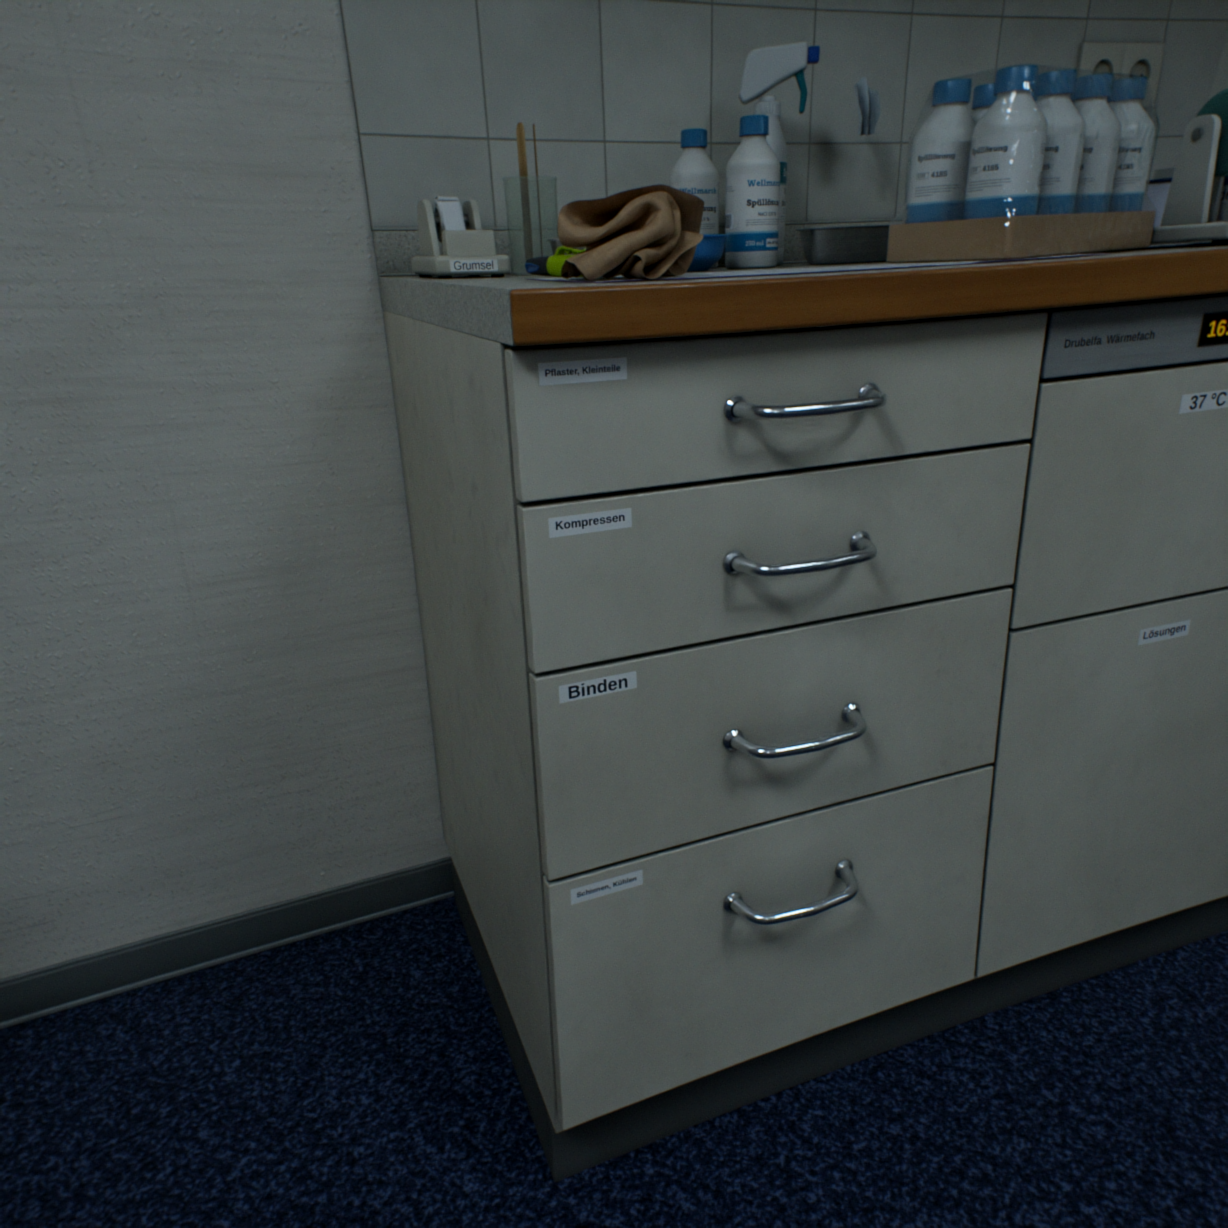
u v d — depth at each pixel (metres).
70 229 1.053
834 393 0.806
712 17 1.232
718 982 0.964
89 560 1.154
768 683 0.874
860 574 0.876
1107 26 1.457
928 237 0.933
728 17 1.240
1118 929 1.192
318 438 1.208
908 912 1.041
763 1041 1.014
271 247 1.126
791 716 0.896
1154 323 0.917
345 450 1.224
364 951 1.370
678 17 1.216
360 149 1.128
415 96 1.130
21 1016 1.282
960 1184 1.022
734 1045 0.999
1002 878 1.083
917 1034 1.192
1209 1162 1.050
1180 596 1.062
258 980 1.327
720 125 1.276
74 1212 1.035
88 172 1.045
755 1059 1.095
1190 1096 1.124
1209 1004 1.252
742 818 0.911
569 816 0.834
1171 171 1.456
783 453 0.805
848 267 0.907
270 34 1.068
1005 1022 1.221
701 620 0.824
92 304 1.079
